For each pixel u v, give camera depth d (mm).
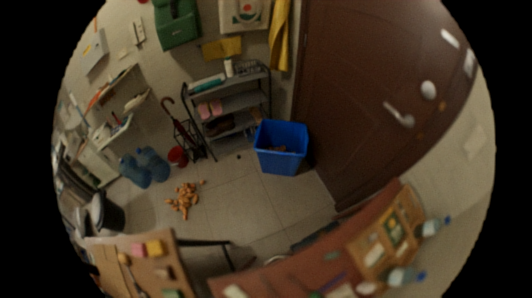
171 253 285
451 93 135
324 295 231
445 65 113
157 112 935
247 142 1432
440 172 245
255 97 1140
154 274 213
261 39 895
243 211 1127
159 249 262
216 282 255
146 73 642
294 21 707
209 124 1216
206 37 706
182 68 798
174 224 991
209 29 666
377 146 568
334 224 885
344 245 324
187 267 766
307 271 287
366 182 704
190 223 1022
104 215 513
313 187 1258
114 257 160
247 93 1181
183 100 760
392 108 384
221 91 1129
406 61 268
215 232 1001
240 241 973
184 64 782
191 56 764
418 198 361
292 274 284
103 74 338
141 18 287
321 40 612
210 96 1114
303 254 319
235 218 1087
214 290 237
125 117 743
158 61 640
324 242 337
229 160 1420
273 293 247
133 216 931
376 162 598
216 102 1085
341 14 395
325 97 820
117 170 1103
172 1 275
